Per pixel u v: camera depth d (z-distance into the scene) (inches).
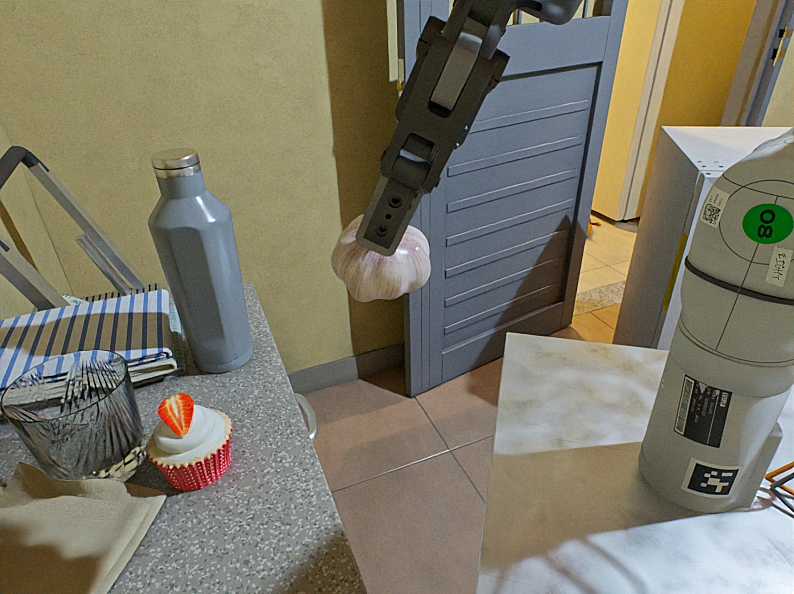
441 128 8.01
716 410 17.33
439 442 64.33
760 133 54.62
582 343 28.61
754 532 18.81
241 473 18.33
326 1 51.60
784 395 16.91
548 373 26.52
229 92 52.00
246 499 17.40
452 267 65.70
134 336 23.02
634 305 63.19
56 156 49.02
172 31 47.96
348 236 11.48
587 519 19.36
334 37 53.36
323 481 17.92
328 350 71.32
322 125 56.95
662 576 17.51
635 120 106.08
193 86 50.58
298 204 60.04
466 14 7.98
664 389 19.05
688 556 18.09
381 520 55.27
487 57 8.23
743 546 18.37
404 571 50.48
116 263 42.77
